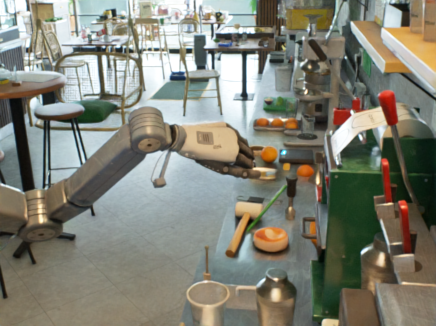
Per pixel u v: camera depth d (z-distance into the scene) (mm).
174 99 6881
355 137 1320
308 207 1974
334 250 1184
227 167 1243
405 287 726
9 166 4774
